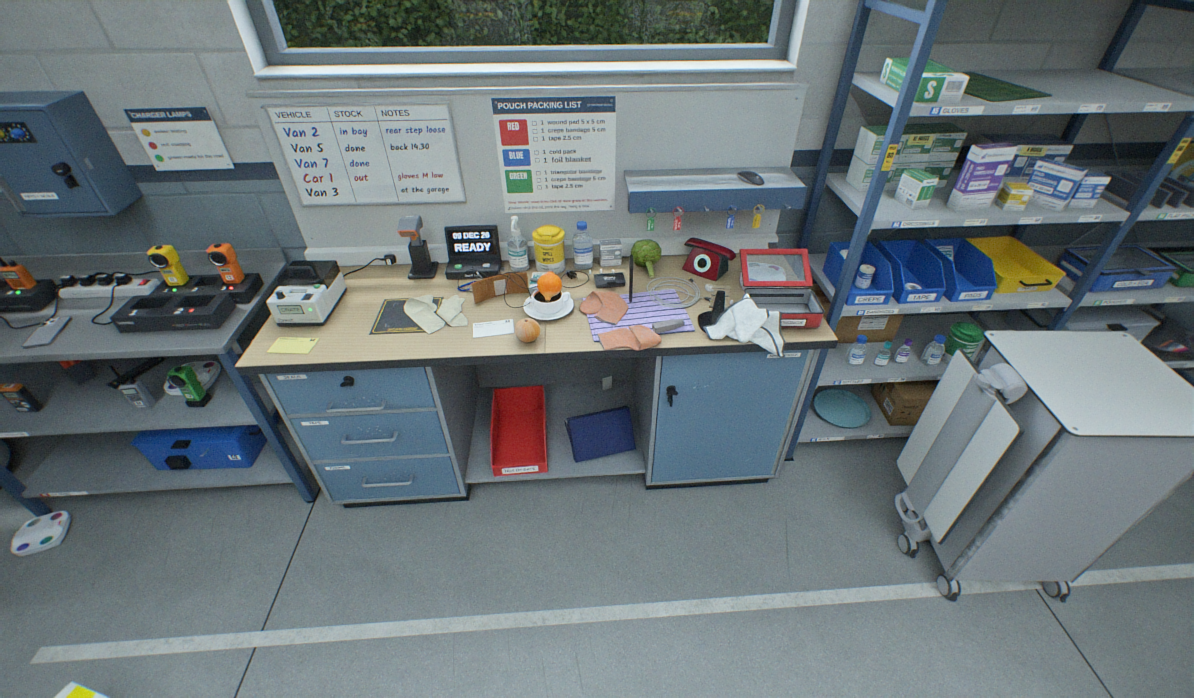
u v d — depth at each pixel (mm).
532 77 1734
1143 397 1475
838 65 1780
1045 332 1701
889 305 1911
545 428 2268
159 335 1697
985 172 1657
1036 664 1755
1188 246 2248
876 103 1867
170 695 1677
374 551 2054
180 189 1877
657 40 5560
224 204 1922
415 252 1919
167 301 1769
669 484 2263
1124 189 1797
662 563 2021
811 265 2123
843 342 2282
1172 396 1478
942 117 1915
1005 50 1788
